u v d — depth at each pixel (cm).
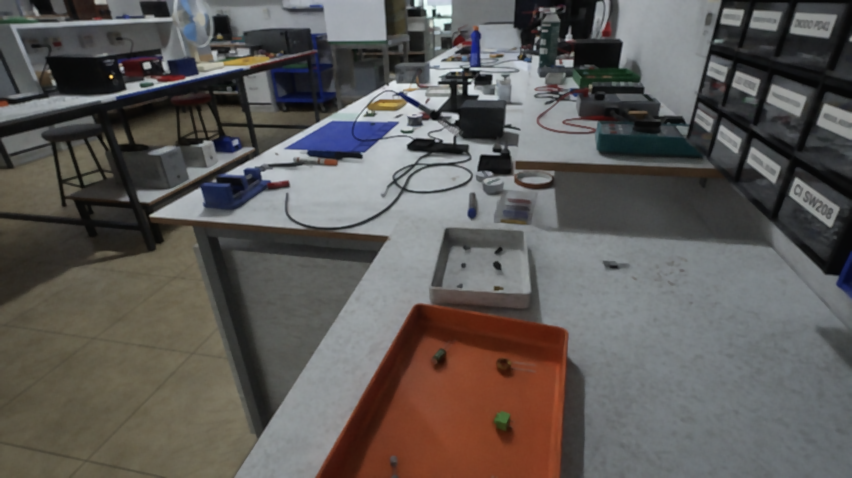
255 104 553.5
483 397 36.8
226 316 100.5
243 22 562.1
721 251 57.0
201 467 126.3
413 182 102.0
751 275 52.0
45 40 228.7
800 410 35.2
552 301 48.6
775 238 57.3
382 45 476.9
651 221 80.7
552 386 37.6
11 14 414.9
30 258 237.8
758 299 47.9
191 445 132.8
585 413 35.5
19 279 219.3
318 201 93.7
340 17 471.7
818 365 39.4
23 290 210.5
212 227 87.3
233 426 138.2
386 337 44.2
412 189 98.2
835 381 37.7
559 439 30.6
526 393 37.0
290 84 580.8
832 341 42.0
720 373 38.8
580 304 48.0
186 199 96.9
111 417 143.0
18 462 130.0
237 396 148.8
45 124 183.7
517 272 53.5
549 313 46.8
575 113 93.4
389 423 34.8
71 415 144.3
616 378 38.6
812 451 32.1
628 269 53.9
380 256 58.5
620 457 32.0
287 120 509.8
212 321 185.0
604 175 102.2
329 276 94.1
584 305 47.9
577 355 41.2
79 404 148.2
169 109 584.9
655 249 57.9
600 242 60.0
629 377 38.7
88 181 343.5
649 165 63.5
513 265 54.9
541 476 30.6
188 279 214.4
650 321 45.2
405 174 107.0
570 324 45.1
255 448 33.6
